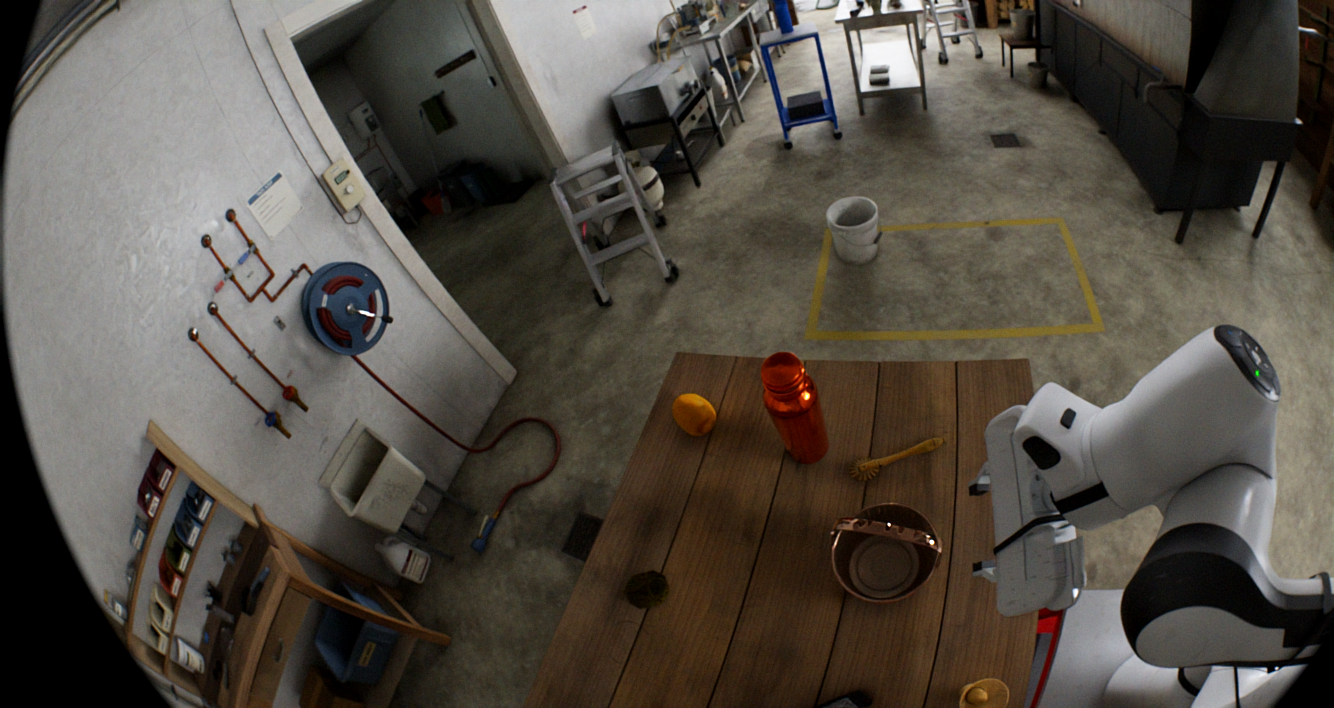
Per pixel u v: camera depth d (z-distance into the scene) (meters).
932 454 0.630
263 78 1.032
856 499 0.616
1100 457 0.200
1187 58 1.169
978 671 0.330
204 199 0.834
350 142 4.514
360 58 4.174
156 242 0.623
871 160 2.958
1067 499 0.213
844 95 3.964
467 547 1.488
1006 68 3.559
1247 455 0.107
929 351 1.703
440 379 1.868
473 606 1.243
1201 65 1.137
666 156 3.596
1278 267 1.026
